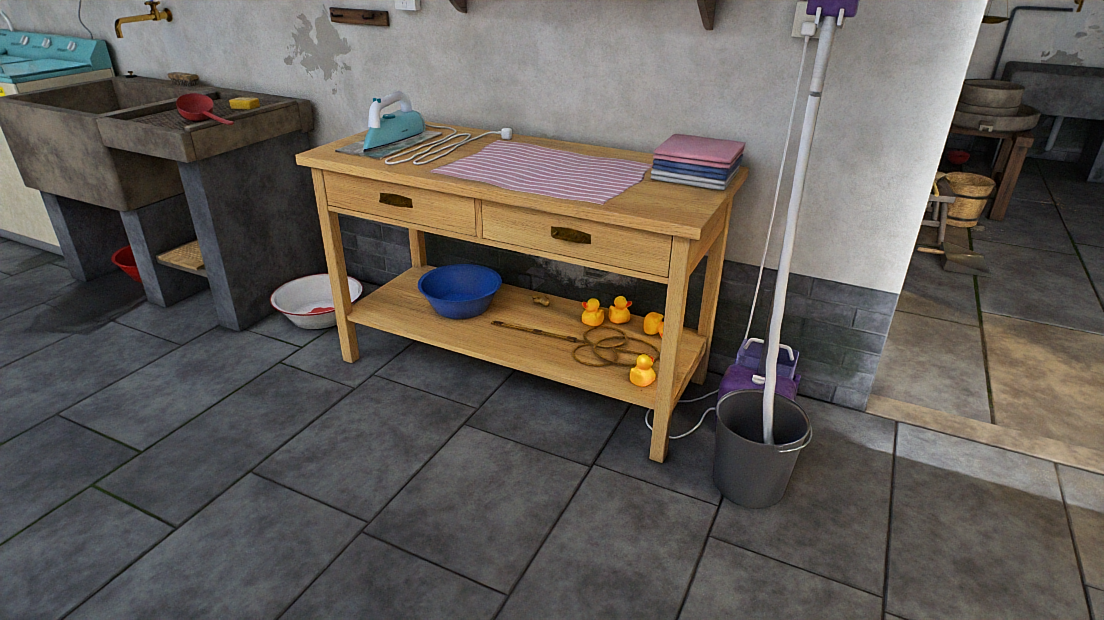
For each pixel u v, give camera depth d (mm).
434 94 2483
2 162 3118
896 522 1856
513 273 2685
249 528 1811
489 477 1990
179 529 1805
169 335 2658
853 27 1811
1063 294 3053
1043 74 4308
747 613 1603
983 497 1943
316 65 2664
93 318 2763
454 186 1903
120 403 2276
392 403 2295
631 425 2207
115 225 3100
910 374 2484
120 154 2522
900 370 2506
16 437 2119
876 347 2168
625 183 1916
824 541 1795
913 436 2176
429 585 1661
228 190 2486
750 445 1775
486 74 2354
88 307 2841
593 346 2249
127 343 2604
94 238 3027
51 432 2142
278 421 2203
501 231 1936
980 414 2281
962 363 2552
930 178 1889
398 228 2857
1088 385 2436
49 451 2065
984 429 2202
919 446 2134
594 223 1790
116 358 2513
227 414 2232
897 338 2705
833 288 2146
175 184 2752
